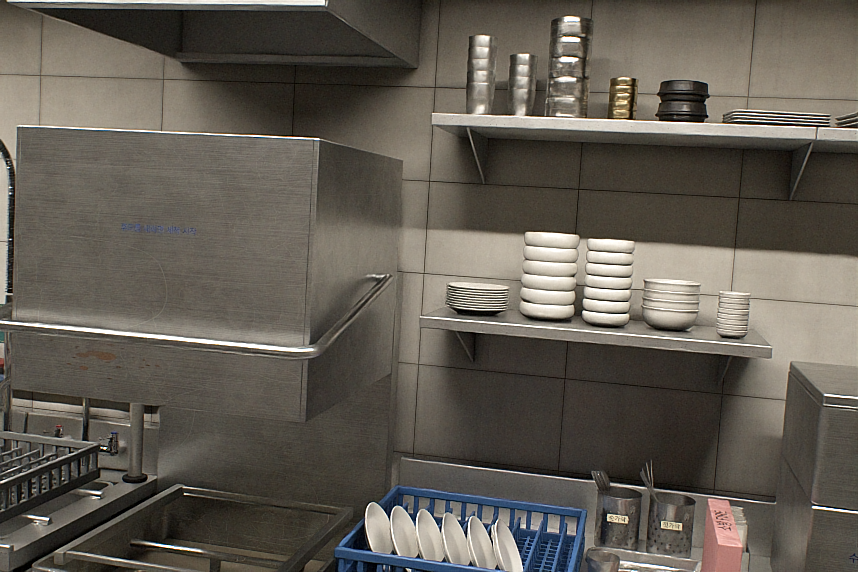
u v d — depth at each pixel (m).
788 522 2.029
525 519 2.535
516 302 2.525
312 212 1.871
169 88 2.713
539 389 2.526
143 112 2.737
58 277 2.011
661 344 2.134
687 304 2.227
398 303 2.553
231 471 2.668
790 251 2.359
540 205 2.493
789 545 1.994
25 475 2.334
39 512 2.739
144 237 1.958
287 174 1.878
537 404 2.530
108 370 1.998
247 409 1.931
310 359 1.906
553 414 2.522
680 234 2.416
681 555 2.327
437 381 2.589
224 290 1.925
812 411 1.854
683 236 2.415
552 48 2.253
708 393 2.427
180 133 1.924
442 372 2.584
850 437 1.768
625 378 2.472
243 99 2.664
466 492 2.567
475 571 1.937
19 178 2.017
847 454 1.772
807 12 2.313
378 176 2.275
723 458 2.429
